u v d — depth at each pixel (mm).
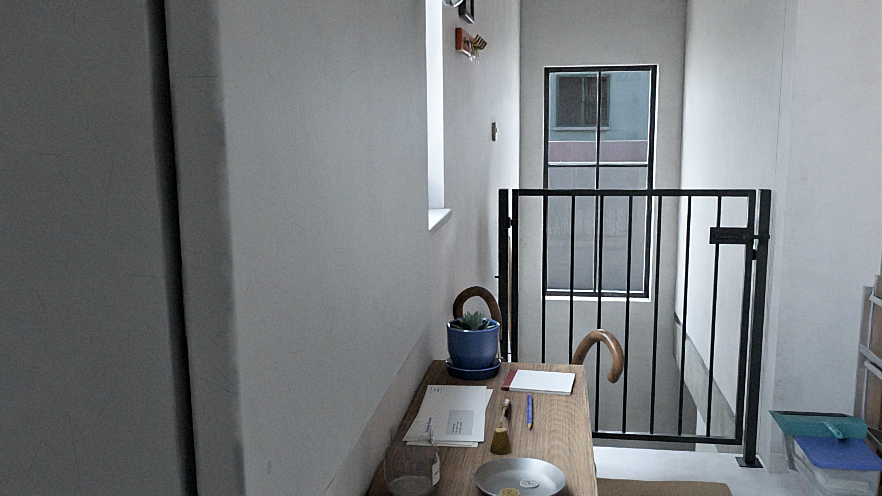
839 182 2619
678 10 4797
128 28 219
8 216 235
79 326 237
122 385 239
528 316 5261
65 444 245
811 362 2731
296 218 285
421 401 1351
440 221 1547
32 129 229
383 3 420
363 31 378
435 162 1704
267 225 256
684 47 4827
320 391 317
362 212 381
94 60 222
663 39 4838
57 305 237
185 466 245
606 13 4863
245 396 240
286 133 273
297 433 289
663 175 4975
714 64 3900
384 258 431
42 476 248
